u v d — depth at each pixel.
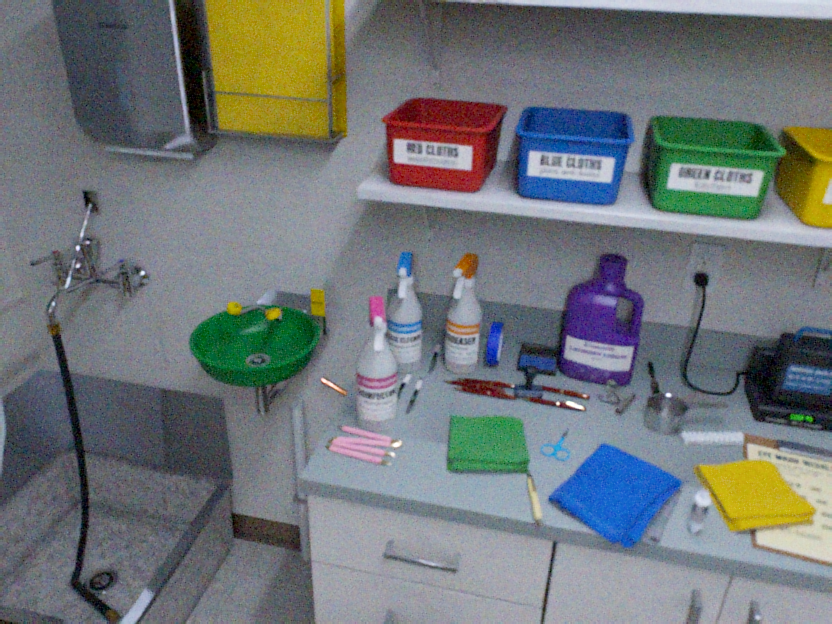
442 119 1.510
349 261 1.758
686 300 1.602
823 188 1.190
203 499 2.231
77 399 2.200
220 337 1.725
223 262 1.847
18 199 1.907
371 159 1.621
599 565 1.228
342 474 1.286
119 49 1.501
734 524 1.186
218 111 1.568
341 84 1.551
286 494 2.192
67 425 2.266
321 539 1.361
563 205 1.297
